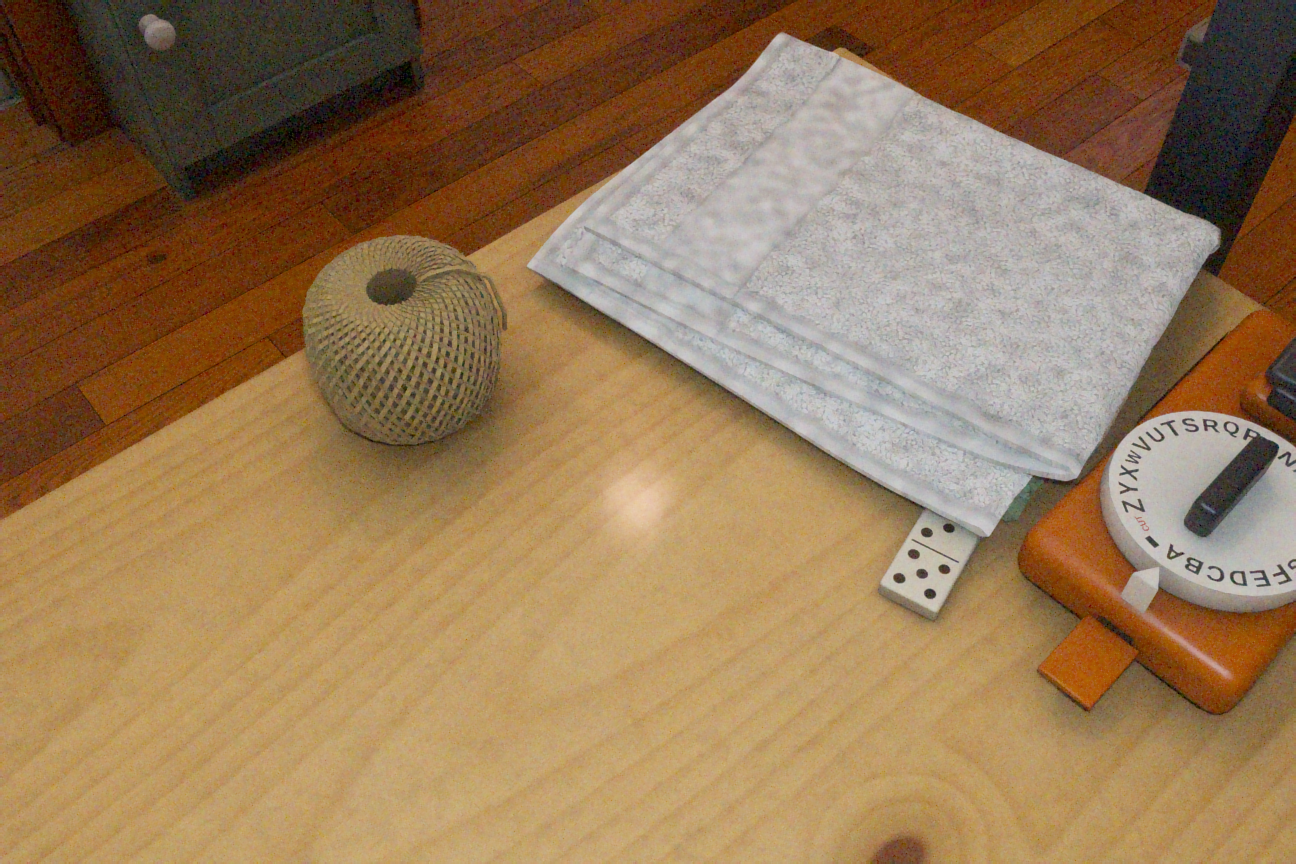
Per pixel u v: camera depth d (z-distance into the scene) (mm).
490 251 576
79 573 469
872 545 473
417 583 465
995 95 1711
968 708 430
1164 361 529
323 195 1598
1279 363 448
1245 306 548
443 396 472
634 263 537
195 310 1472
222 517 484
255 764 420
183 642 450
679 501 486
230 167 1636
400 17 1618
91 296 1489
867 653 444
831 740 423
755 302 515
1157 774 414
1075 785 412
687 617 454
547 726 428
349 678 440
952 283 517
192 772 419
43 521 484
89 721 431
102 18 1416
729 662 442
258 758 422
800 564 468
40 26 1538
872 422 490
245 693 437
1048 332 499
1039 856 397
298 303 1477
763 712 430
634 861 398
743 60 1768
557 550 473
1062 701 431
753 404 504
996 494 465
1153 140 1646
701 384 524
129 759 422
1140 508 431
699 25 1824
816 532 477
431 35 1817
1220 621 416
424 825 407
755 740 424
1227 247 625
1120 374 483
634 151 1644
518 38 1809
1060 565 435
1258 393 461
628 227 543
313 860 400
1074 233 536
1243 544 421
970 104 1699
